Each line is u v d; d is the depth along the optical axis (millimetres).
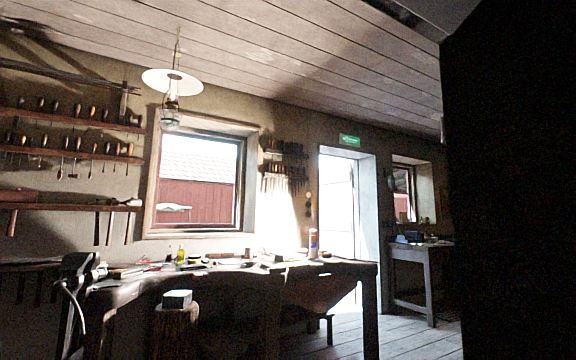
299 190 3099
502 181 352
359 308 3679
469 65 404
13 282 1823
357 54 2217
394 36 1994
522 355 317
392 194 3896
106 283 1484
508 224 342
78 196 2065
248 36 2015
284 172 3031
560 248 299
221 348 1524
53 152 1984
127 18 1849
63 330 1179
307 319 2494
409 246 3366
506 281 339
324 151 3644
